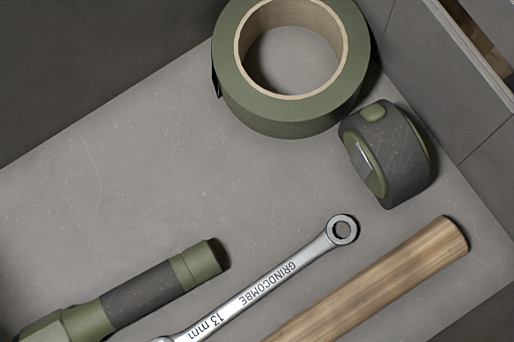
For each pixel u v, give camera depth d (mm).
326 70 528
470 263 490
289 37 535
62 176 519
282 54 532
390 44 479
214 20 517
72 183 517
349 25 484
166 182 514
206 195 510
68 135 526
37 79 440
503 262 489
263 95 475
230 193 510
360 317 460
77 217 511
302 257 489
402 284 464
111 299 468
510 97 380
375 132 446
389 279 463
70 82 469
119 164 519
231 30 487
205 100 527
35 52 412
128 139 523
